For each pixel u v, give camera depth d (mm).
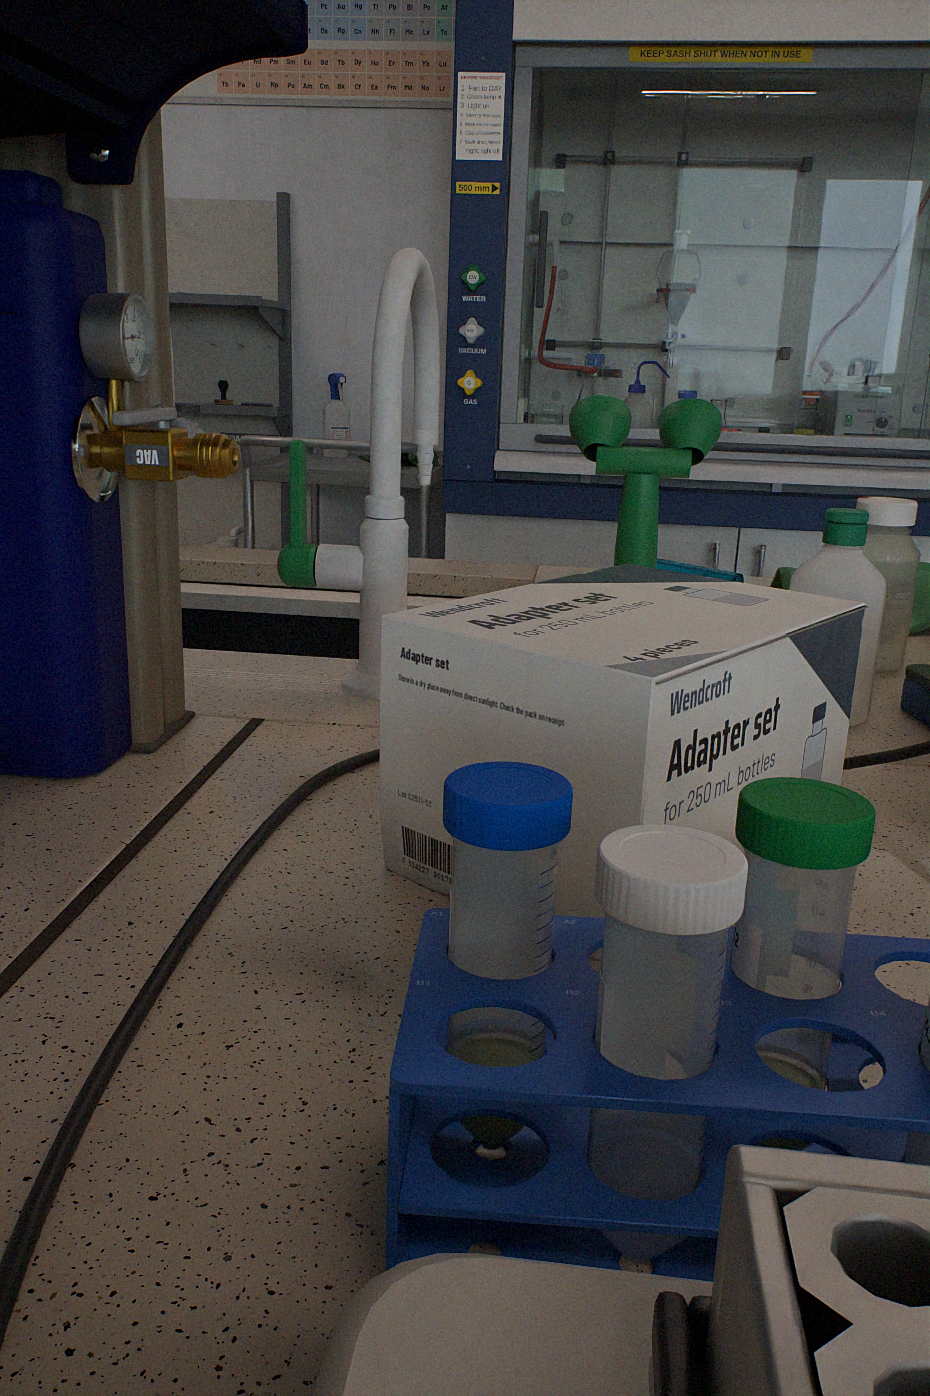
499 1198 279
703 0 2122
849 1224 125
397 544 772
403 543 776
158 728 680
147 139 615
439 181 3076
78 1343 277
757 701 485
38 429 567
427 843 506
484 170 2242
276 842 555
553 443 2374
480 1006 303
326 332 3219
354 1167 338
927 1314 113
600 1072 273
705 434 854
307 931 472
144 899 494
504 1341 169
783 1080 272
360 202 3113
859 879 539
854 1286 116
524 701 454
